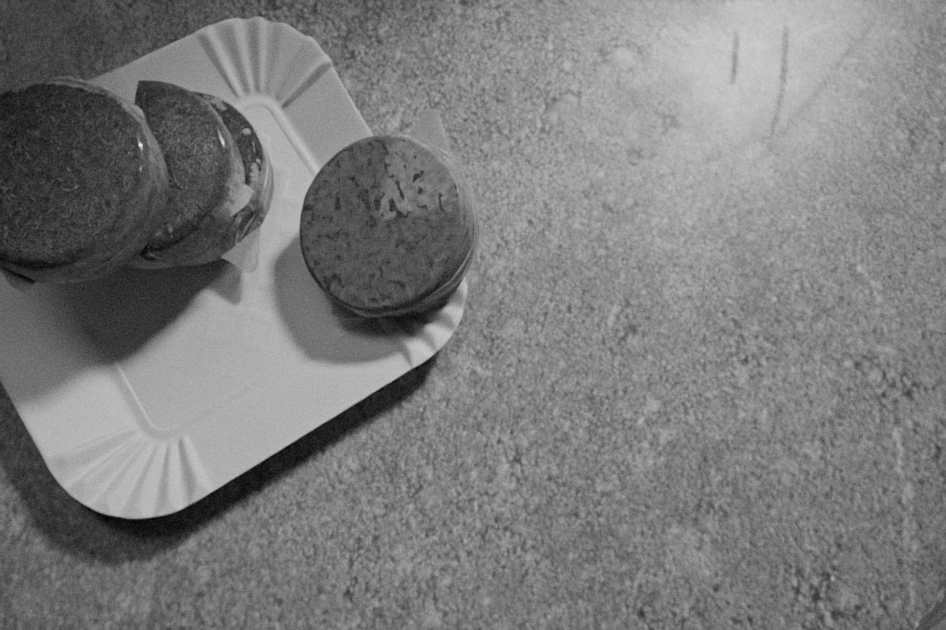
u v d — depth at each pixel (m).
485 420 0.349
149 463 0.334
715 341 0.362
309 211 0.344
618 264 0.370
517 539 0.337
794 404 0.356
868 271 0.373
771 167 0.385
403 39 0.397
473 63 0.395
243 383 0.350
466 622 0.328
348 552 0.333
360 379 0.339
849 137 0.391
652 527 0.340
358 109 0.387
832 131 0.391
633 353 0.359
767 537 0.340
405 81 0.391
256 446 0.330
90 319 0.355
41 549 0.330
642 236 0.374
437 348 0.339
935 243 0.378
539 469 0.345
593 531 0.339
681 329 0.363
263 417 0.339
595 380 0.356
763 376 0.358
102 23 0.394
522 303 0.364
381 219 0.334
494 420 0.350
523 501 0.341
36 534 0.331
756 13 0.408
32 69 0.387
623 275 0.369
